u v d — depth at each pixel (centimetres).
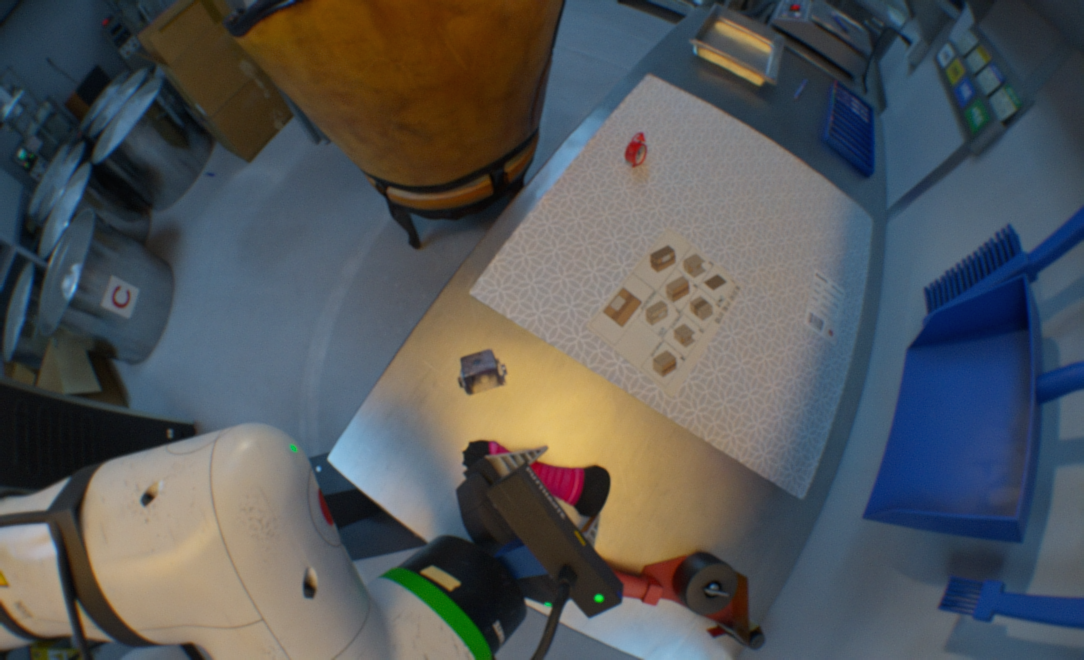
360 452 44.1
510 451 44.6
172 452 11.2
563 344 48.3
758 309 50.0
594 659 98.8
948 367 25.5
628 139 58.5
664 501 42.8
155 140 117.7
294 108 133.4
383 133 66.9
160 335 129.3
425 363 47.6
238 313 133.6
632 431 45.3
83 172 100.6
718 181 56.4
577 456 44.5
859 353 48.2
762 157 58.7
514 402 46.3
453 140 74.9
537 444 44.9
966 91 28.5
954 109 35.1
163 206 149.9
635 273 51.1
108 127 105.7
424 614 18.0
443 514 42.2
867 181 59.3
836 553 33.6
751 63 68.2
